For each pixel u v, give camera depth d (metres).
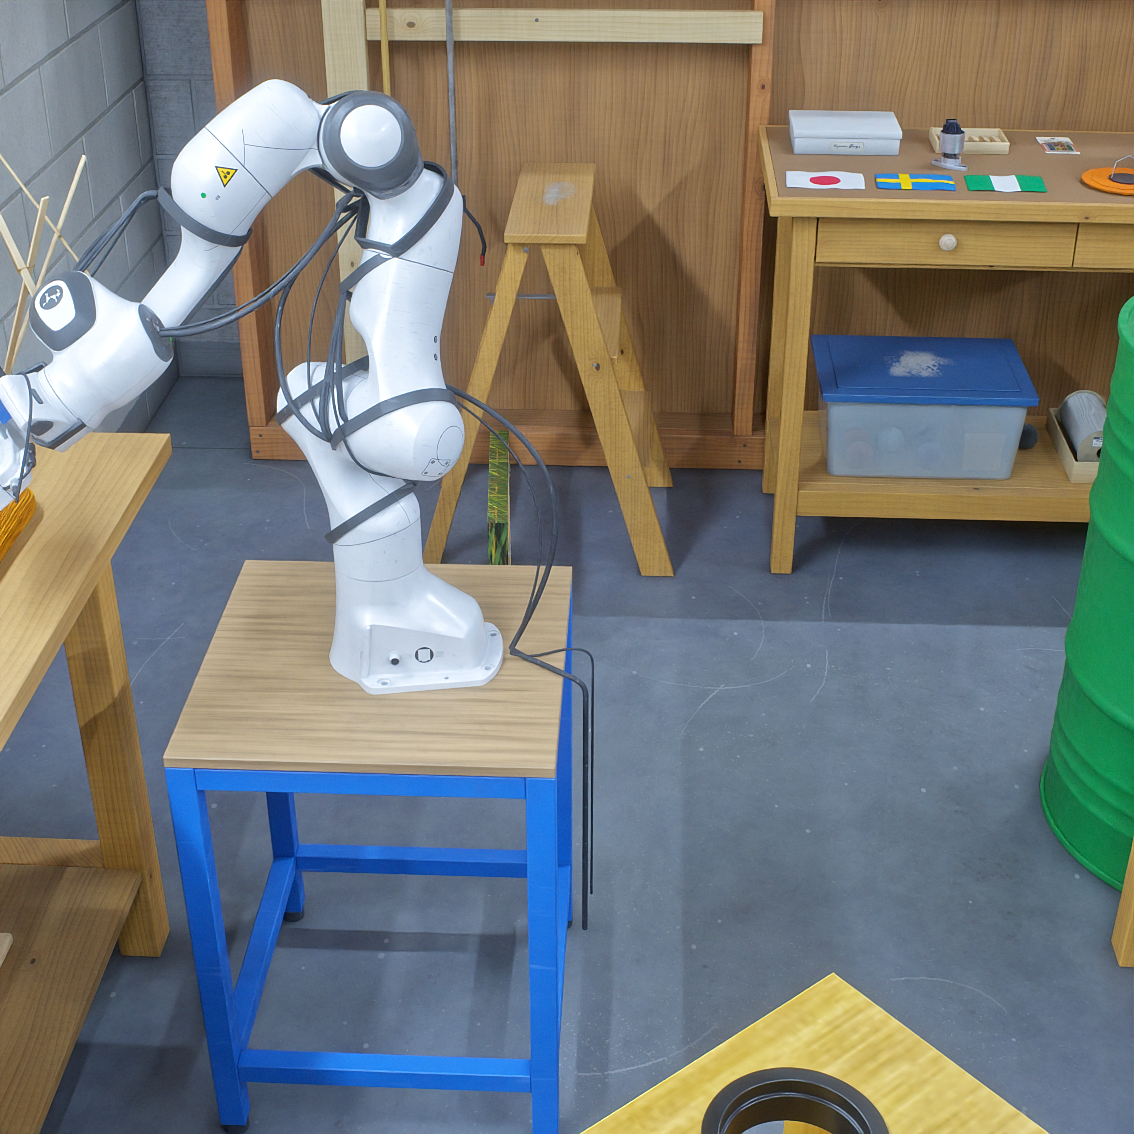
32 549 2.047
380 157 1.872
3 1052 2.214
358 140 1.861
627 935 2.671
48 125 3.541
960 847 2.853
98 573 2.036
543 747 2.013
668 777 3.029
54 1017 2.270
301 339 4.128
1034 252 3.272
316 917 2.710
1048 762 2.953
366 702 2.096
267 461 4.141
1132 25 3.646
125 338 1.865
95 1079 2.409
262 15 3.742
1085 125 3.760
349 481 2.045
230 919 2.706
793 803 2.961
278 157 1.911
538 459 2.062
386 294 1.953
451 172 3.700
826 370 3.597
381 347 1.955
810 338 4.053
